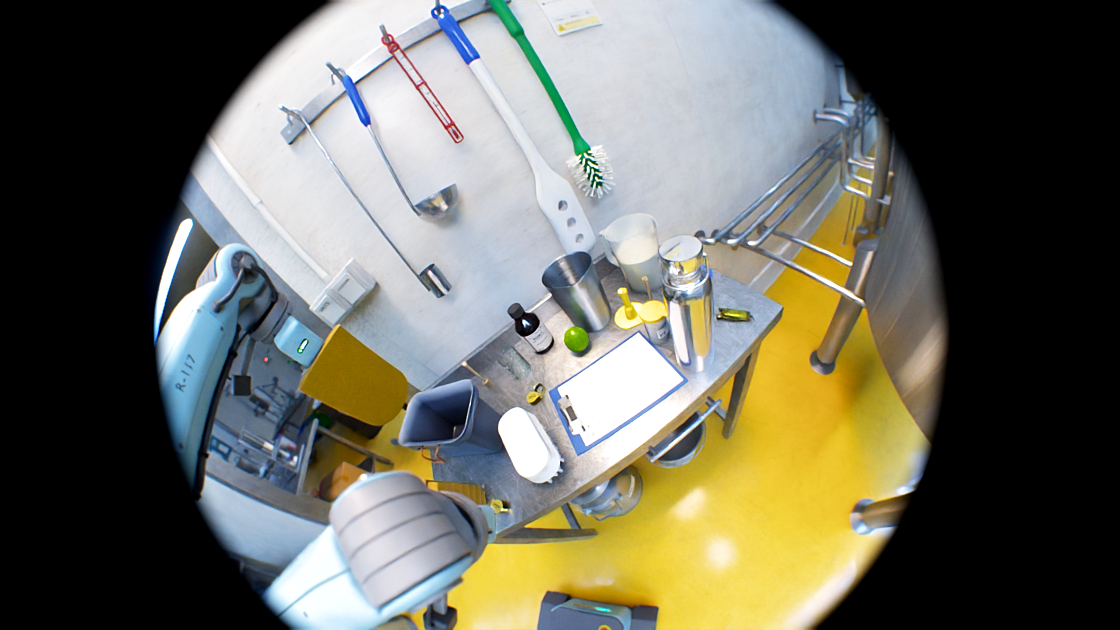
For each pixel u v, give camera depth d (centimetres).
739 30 43.1
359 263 49.9
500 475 47.4
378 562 8.0
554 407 52.4
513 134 45.1
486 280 66.1
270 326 19.2
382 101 34.2
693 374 42.3
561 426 48.8
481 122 45.1
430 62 33.3
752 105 63.8
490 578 101.7
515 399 58.8
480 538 15.7
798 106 70.6
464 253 60.0
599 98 50.1
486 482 47.6
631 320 56.8
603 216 69.3
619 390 47.4
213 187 22.3
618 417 44.1
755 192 89.1
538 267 70.1
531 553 105.1
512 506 41.8
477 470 50.5
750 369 55.2
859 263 49.6
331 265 46.9
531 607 84.3
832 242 120.2
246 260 15.0
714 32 43.2
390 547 8.7
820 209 125.7
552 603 75.0
